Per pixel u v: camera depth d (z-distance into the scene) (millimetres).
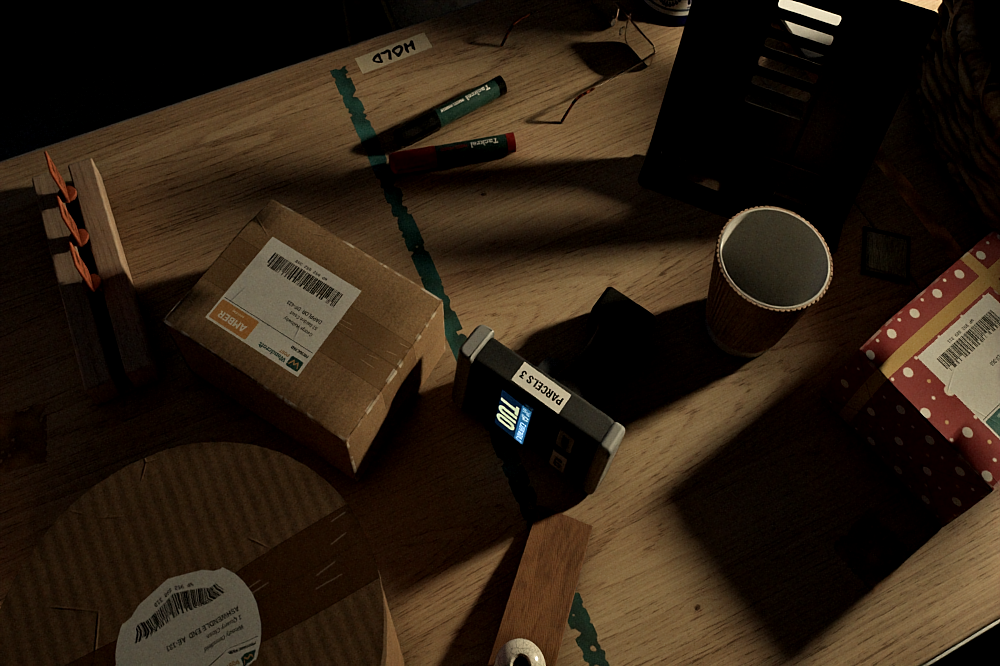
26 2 2240
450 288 893
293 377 743
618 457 816
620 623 749
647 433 828
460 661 731
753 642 746
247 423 820
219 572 519
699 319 886
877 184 969
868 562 779
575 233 929
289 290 782
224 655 499
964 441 737
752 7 860
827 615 758
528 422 771
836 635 750
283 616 509
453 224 929
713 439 827
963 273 812
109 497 538
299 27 2234
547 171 965
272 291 781
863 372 781
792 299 850
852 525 794
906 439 774
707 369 860
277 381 742
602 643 741
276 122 983
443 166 964
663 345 871
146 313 870
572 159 973
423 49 1040
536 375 768
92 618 506
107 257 862
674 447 822
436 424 825
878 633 752
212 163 955
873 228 940
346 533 531
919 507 804
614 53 1047
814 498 804
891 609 762
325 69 1021
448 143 978
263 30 2225
